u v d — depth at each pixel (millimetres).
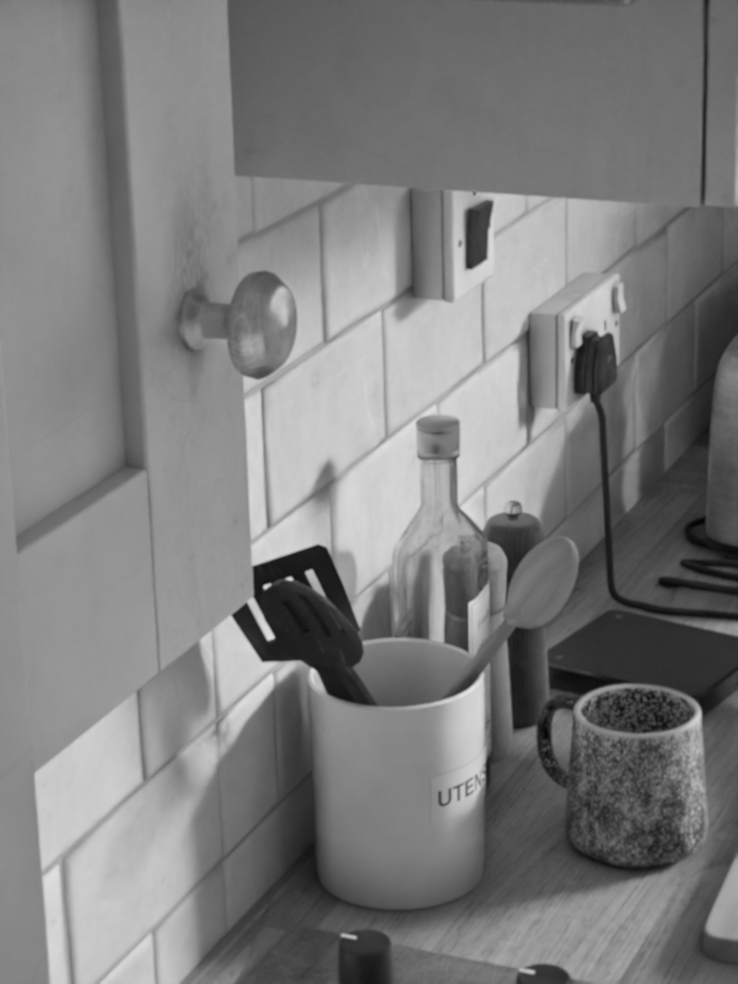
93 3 735
